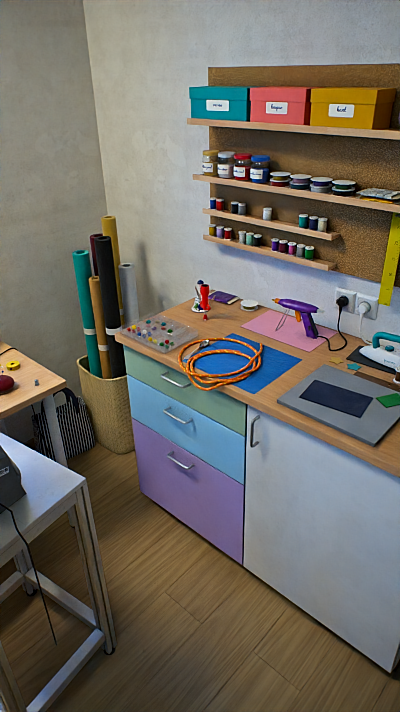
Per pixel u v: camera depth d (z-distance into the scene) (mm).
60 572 2004
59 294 2461
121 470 2500
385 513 1335
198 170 2008
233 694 1603
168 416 1873
